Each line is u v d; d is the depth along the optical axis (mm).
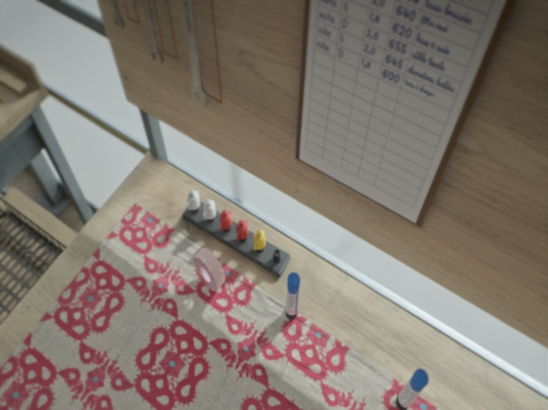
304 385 672
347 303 739
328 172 572
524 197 445
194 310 732
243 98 598
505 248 500
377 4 392
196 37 535
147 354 696
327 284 756
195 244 794
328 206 641
